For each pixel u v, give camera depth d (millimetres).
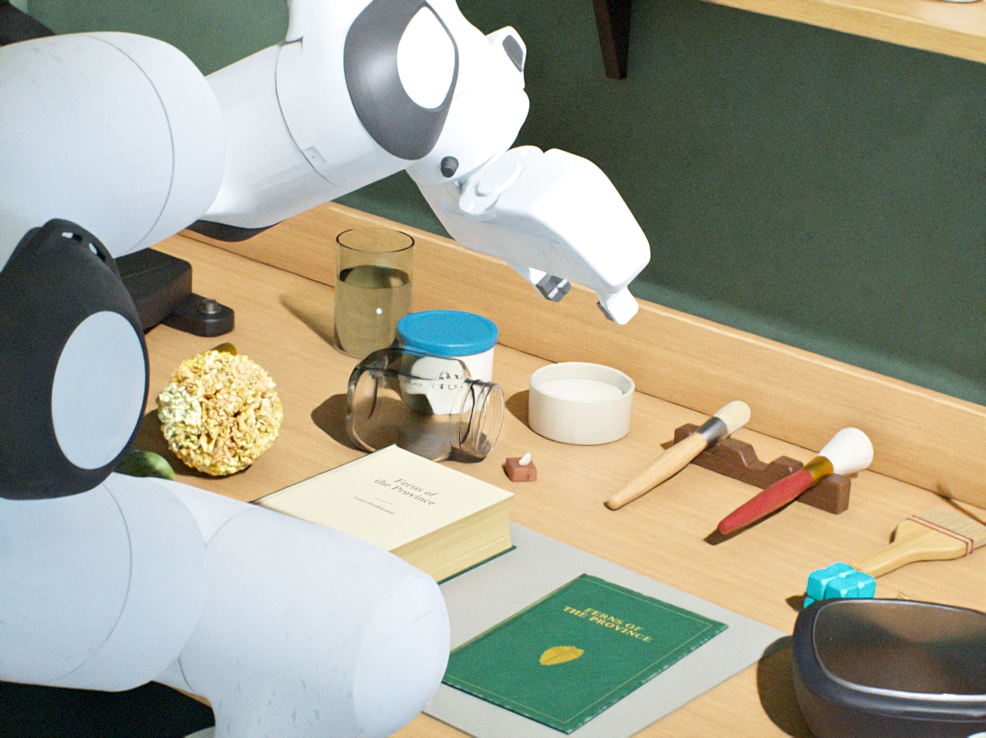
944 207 2160
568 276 1508
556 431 2260
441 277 2523
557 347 2446
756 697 1828
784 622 1947
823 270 2259
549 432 2265
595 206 1452
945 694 1725
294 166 1375
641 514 2125
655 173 2354
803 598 1989
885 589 2013
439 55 1391
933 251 2178
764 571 2032
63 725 2363
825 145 2223
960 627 1822
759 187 2281
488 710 1781
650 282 2392
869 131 2189
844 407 2242
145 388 1066
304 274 2652
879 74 2168
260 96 1372
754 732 1778
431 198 1596
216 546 1311
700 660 1872
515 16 2416
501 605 1940
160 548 1184
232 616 1289
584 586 1975
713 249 2333
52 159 1076
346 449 2222
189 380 2114
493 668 1836
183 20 2721
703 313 2360
